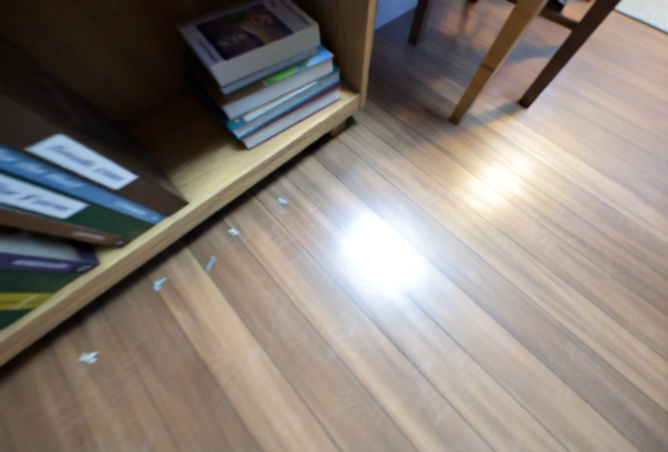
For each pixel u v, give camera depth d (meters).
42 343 0.340
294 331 0.359
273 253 0.407
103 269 0.301
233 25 0.319
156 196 0.293
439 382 0.340
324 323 0.365
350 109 0.463
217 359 0.341
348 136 0.521
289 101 0.375
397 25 0.704
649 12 0.784
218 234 0.417
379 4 0.634
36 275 0.255
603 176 0.504
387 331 0.364
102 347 0.341
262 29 0.318
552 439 0.319
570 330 0.376
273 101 0.362
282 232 0.423
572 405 0.335
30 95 0.186
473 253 0.422
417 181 0.480
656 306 0.397
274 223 0.430
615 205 0.475
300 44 0.334
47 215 0.223
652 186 0.499
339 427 0.315
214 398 0.322
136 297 0.370
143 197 0.281
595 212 0.467
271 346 0.350
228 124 0.341
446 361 0.351
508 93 0.600
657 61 0.683
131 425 0.307
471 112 0.567
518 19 0.342
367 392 0.332
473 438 0.316
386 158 0.500
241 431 0.309
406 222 0.441
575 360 0.359
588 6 0.796
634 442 0.321
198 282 0.383
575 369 0.354
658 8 0.797
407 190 0.470
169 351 0.342
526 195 0.477
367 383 0.336
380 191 0.467
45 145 0.186
